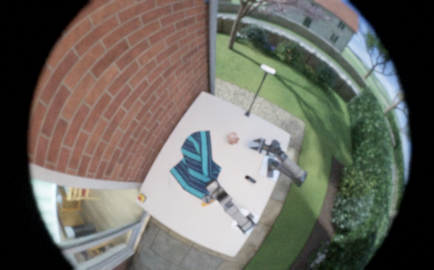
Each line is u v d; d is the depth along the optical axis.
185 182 0.973
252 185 0.989
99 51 0.194
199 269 1.217
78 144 0.278
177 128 1.126
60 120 0.145
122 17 0.163
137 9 0.185
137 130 0.707
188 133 1.114
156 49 0.481
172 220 0.859
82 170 0.322
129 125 0.613
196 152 1.059
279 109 2.211
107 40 0.192
